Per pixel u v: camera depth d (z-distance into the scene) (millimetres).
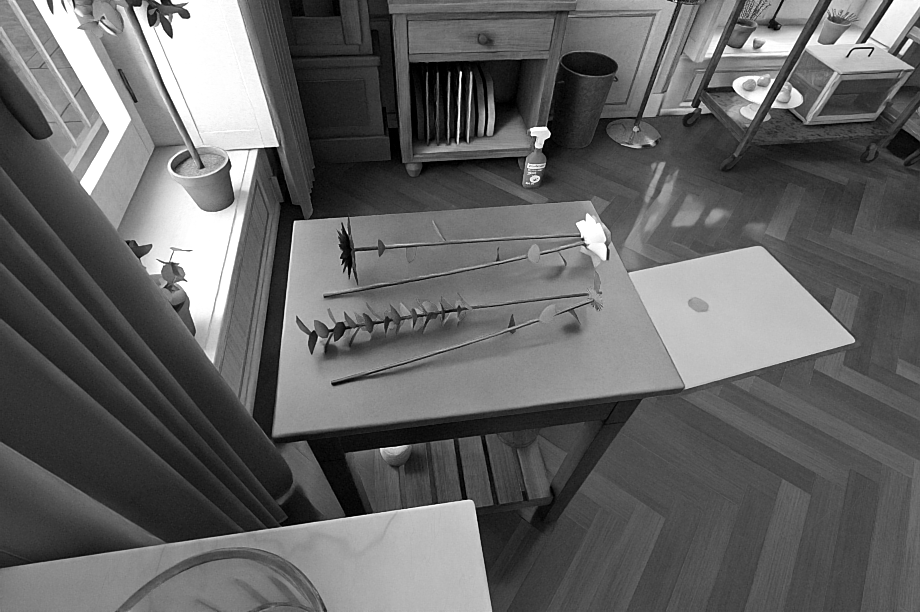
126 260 555
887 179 2221
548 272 756
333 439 648
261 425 1331
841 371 1521
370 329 635
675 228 1939
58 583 395
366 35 1766
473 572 411
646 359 656
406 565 413
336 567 410
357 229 803
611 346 668
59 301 448
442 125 2040
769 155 2315
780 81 1852
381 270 745
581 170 2175
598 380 632
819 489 1275
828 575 1142
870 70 1995
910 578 1145
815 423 1400
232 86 1483
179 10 1010
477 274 747
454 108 2016
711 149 2330
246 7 1295
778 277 1773
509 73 2201
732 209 2033
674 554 1159
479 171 2140
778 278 1770
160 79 1172
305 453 1285
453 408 598
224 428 865
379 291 717
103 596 390
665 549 1165
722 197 2085
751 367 1511
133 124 1451
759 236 1927
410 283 730
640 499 1240
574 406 625
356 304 699
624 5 2078
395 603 395
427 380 622
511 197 2029
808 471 1305
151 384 581
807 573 1143
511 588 1100
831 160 2307
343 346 651
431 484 1245
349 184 2044
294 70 1818
